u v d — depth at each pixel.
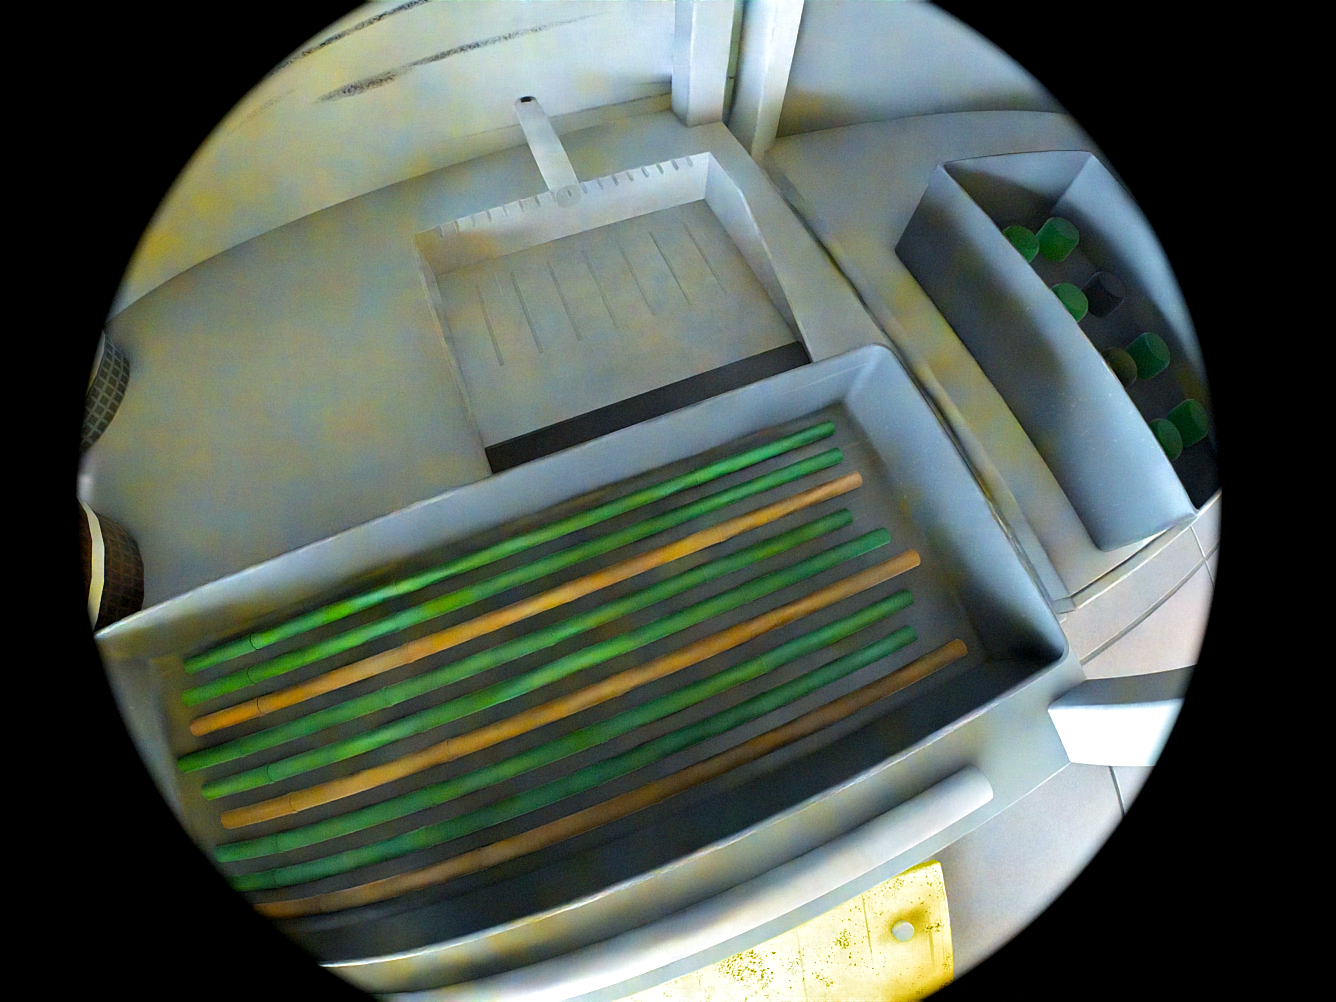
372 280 0.391
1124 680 0.245
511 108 0.441
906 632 0.280
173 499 0.324
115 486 0.327
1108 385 0.308
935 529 0.297
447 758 0.257
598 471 0.292
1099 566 0.357
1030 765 0.265
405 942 0.188
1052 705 0.274
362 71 0.355
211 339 0.374
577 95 0.453
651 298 0.376
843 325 0.373
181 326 0.380
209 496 0.324
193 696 0.264
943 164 0.374
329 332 0.372
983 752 0.269
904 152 0.526
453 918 0.207
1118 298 0.415
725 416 0.291
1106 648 0.477
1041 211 0.484
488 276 0.386
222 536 0.314
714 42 0.386
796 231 0.408
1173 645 0.473
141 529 0.315
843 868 0.231
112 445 0.340
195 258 0.427
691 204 0.414
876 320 0.466
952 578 0.296
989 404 0.407
